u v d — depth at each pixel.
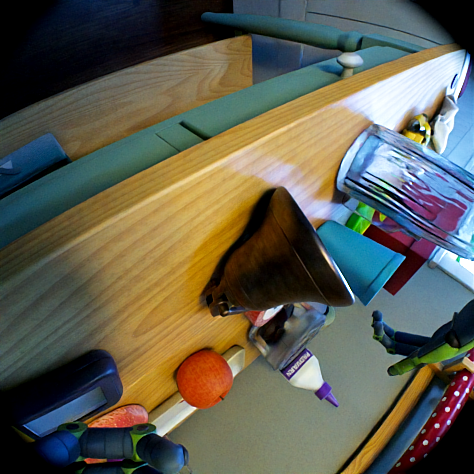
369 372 0.558
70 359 0.157
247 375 0.576
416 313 0.636
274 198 0.174
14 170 0.423
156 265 0.161
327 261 0.142
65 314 0.133
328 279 0.146
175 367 0.287
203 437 0.499
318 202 0.278
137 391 0.258
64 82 0.640
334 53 0.628
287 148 0.180
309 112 0.177
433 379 0.529
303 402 0.531
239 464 0.464
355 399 0.525
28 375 0.138
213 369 0.271
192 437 0.500
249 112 0.258
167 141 0.239
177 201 0.141
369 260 0.277
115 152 0.225
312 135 0.192
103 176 0.203
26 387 0.138
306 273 0.152
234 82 0.754
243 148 0.152
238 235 0.206
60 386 0.144
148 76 0.585
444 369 0.503
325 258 0.142
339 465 0.447
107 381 0.162
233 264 0.187
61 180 0.205
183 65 0.624
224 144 0.156
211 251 0.193
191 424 0.516
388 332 0.372
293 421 0.509
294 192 0.227
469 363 0.444
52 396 0.138
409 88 0.268
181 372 0.275
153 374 0.258
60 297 0.125
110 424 0.228
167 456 0.102
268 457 0.469
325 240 0.309
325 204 0.295
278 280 0.168
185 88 0.666
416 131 0.330
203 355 0.284
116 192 0.133
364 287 0.278
